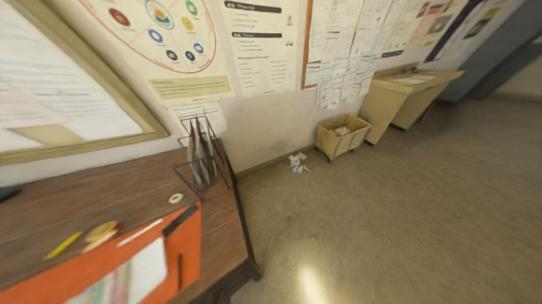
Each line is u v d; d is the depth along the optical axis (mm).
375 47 1735
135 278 623
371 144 2437
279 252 1272
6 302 639
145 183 974
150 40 866
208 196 885
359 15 1401
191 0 855
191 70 1011
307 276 1161
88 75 848
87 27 786
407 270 1223
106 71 847
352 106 2293
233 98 1262
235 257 651
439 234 1437
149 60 905
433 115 3365
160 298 582
